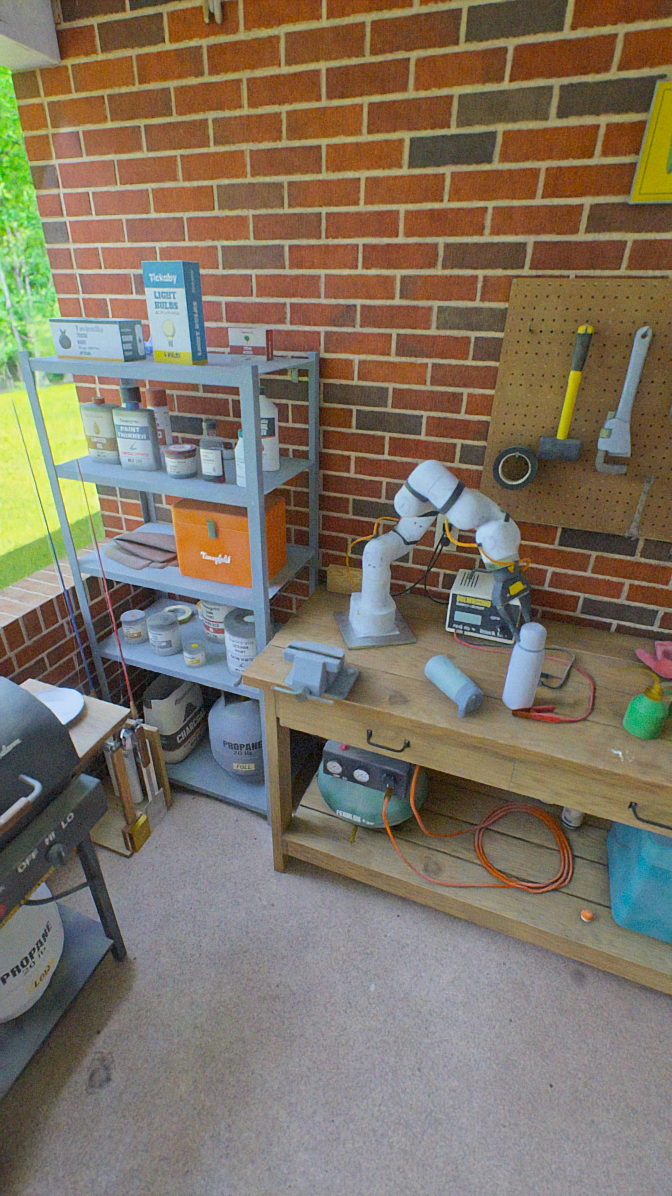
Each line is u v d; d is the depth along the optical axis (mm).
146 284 1363
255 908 1778
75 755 1246
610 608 1627
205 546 1629
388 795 1644
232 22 1304
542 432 1454
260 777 2139
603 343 1315
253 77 1340
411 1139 1295
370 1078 1395
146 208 1578
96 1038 1461
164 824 2054
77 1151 1268
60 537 5034
